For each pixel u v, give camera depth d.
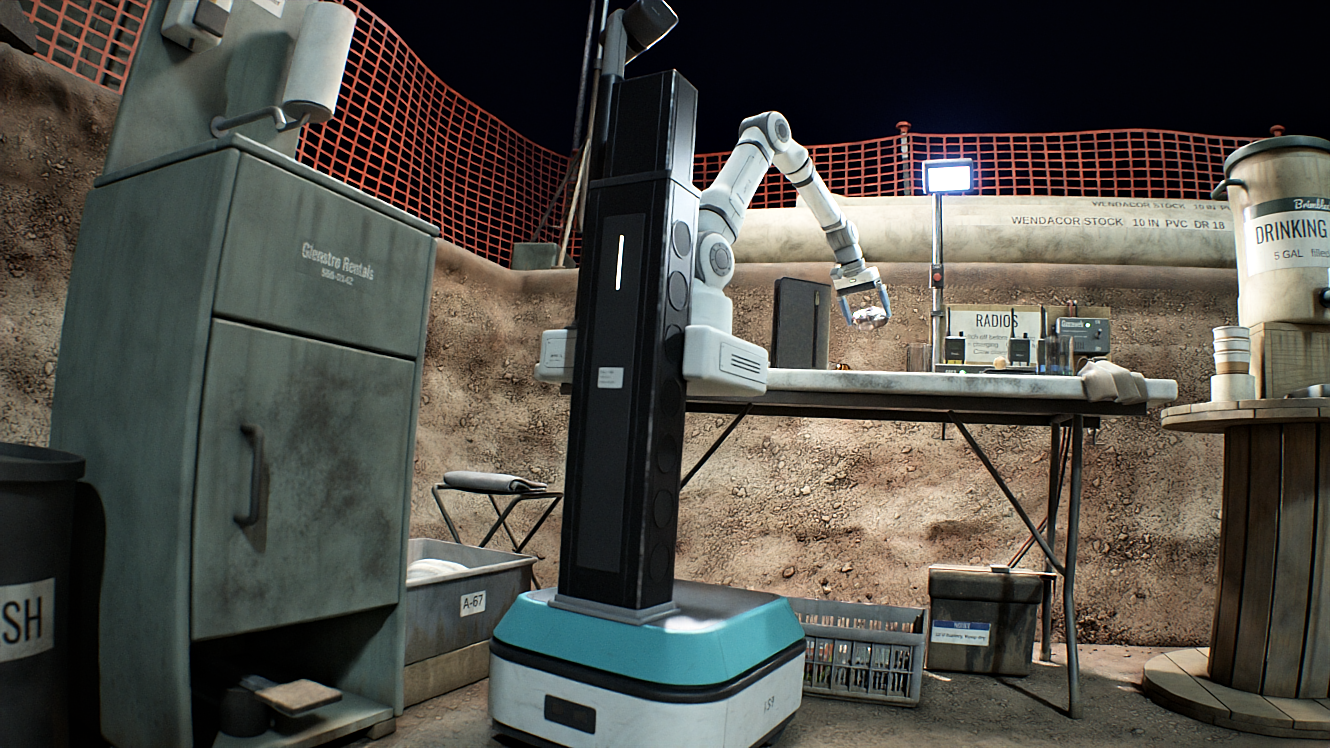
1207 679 1.418
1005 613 1.715
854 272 1.827
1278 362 1.339
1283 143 1.353
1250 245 1.449
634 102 1.243
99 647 0.834
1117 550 2.178
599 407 1.173
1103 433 2.417
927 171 2.042
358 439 1.084
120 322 0.883
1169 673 1.499
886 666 1.584
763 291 2.968
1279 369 1.336
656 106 1.218
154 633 0.784
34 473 0.653
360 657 1.191
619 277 1.186
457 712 1.300
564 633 1.121
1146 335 2.423
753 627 1.194
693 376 1.187
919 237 3.073
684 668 1.021
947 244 3.039
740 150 1.527
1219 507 2.097
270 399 0.919
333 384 1.032
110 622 0.826
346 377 1.058
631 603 1.101
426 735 1.167
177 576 0.774
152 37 1.047
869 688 1.513
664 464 1.159
